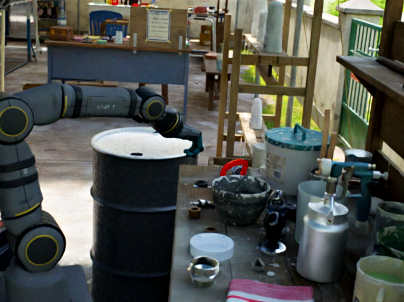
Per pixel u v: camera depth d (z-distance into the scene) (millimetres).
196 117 6207
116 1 10950
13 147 1121
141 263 2497
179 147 2585
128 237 2466
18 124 1102
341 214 1209
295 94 2984
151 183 2400
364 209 1229
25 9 9310
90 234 3375
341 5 5395
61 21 5739
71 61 5521
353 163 1207
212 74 6316
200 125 5897
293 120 6342
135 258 2490
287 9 3796
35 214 1166
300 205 1389
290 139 1728
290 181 1716
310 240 1226
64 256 3104
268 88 2972
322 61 6109
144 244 2473
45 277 1205
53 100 1148
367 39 5293
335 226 1211
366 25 4747
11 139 1106
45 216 1216
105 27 7714
